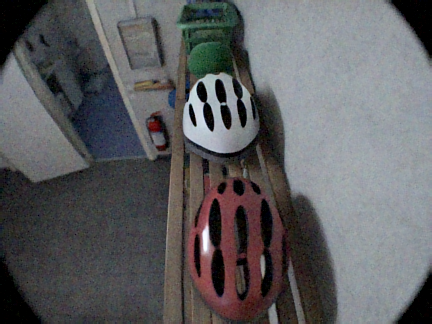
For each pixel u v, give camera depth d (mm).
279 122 497
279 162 520
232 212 292
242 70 762
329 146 295
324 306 324
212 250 274
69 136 2311
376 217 209
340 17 230
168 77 1878
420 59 136
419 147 152
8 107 1709
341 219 276
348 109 244
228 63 715
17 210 2305
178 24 726
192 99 466
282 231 299
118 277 1891
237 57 828
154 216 2280
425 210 148
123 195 2446
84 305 1721
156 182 2553
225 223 288
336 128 274
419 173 154
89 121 3297
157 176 2607
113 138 3037
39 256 1977
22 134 1982
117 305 1739
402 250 172
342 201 272
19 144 2049
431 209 141
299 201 416
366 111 213
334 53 256
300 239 383
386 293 189
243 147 443
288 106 434
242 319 262
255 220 288
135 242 2104
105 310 1708
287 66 417
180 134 559
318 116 318
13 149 2058
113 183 2551
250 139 451
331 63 267
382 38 174
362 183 230
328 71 276
